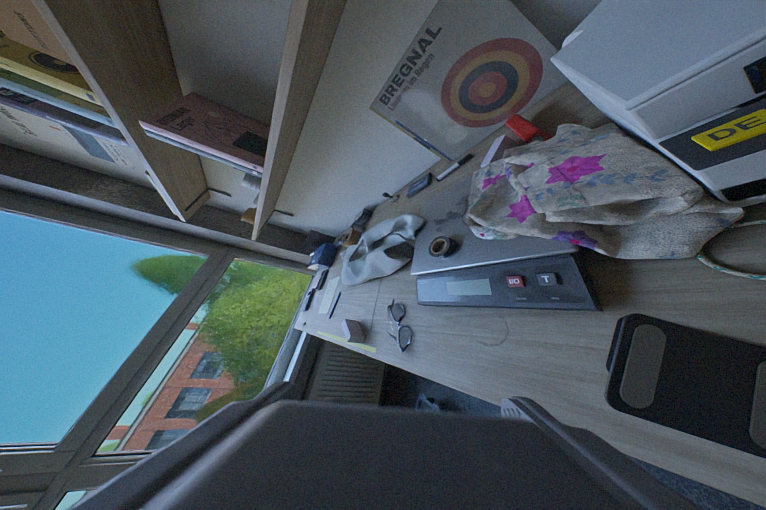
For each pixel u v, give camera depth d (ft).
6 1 1.138
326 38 1.413
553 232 0.837
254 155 2.096
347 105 2.048
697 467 0.494
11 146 3.600
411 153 2.475
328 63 1.738
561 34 1.383
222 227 4.542
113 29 1.378
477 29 1.355
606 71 0.634
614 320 0.716
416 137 2.119
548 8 1.288
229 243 5.169
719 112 0.528
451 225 1.458
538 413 0.239
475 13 1.301
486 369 0.965
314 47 1.299
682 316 0.611
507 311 1.015
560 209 0.789
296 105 1.634
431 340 1.297
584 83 0.718
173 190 2.953
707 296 0.594
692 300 0.611
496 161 1.376
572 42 0.823
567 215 0.789
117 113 1.692
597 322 0.747
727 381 0.377
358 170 2.879
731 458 0.470
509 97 1.601
